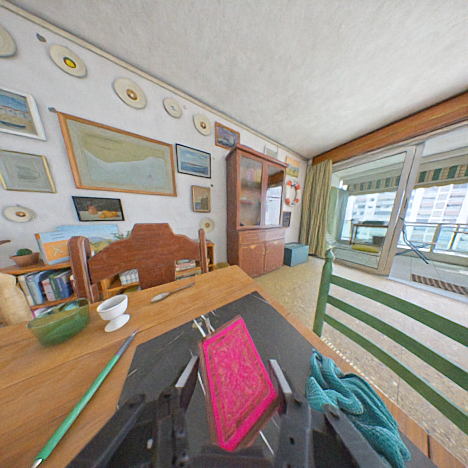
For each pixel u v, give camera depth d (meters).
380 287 1.437
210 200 1.469
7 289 0.266
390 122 1.481
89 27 0.737
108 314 0.230
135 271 1.036
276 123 1.517
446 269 1.928
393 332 0.305
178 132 1.174
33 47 0.703
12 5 0.641
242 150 1.242
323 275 0.444
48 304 0.749
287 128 1.603
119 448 0.052
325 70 0.957
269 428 0.129
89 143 0.872
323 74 0.985
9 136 0.709
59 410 0.141
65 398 0.150
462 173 2.074
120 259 0.395
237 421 0.070
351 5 0.655
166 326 0.251
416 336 0.846
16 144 0.725
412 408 0.525
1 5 0.628
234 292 0.365
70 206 0.881
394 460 0.102
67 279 0.822
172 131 1.146
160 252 0.461
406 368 0.287
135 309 0.296
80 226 0.912
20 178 0.747
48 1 0.642
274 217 1.944
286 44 0.812
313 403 0.128
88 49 0.807
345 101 1.216
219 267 1.648
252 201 1.606
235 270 0.511
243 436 0.066
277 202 1.859
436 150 2.090
